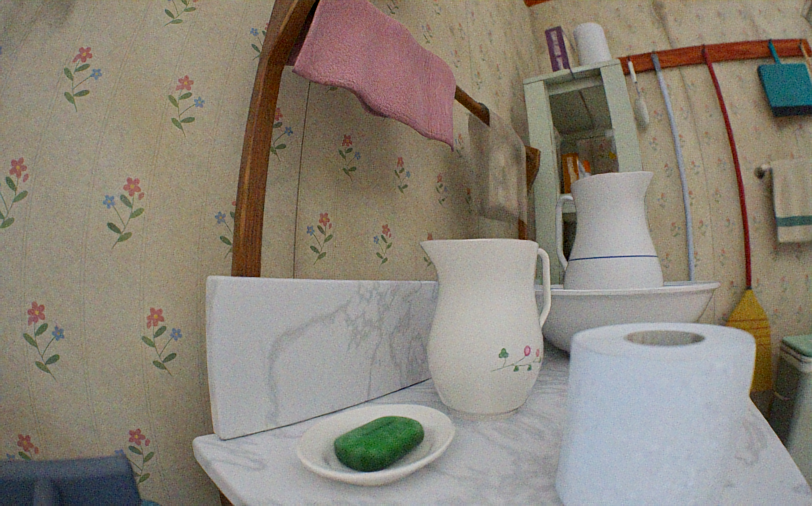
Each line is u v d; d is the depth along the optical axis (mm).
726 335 130
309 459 171
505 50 1038
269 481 169
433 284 441
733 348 107
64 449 152
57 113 175
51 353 165
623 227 478
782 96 685
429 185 604
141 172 245
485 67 871
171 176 269
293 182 383
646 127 1114
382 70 352
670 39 1027
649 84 1101
